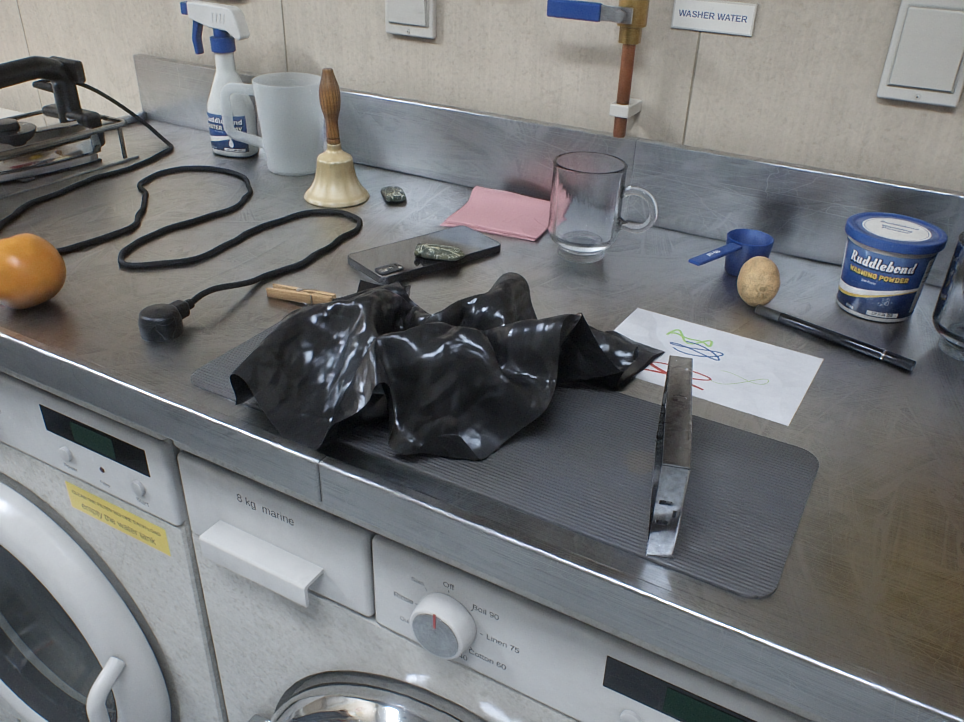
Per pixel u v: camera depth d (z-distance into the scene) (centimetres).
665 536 50.2
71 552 91.3
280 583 70.4
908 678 44.2
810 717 52.0
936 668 44.9
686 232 99.7
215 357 70.9
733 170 93.8
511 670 64.3
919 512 56.1
